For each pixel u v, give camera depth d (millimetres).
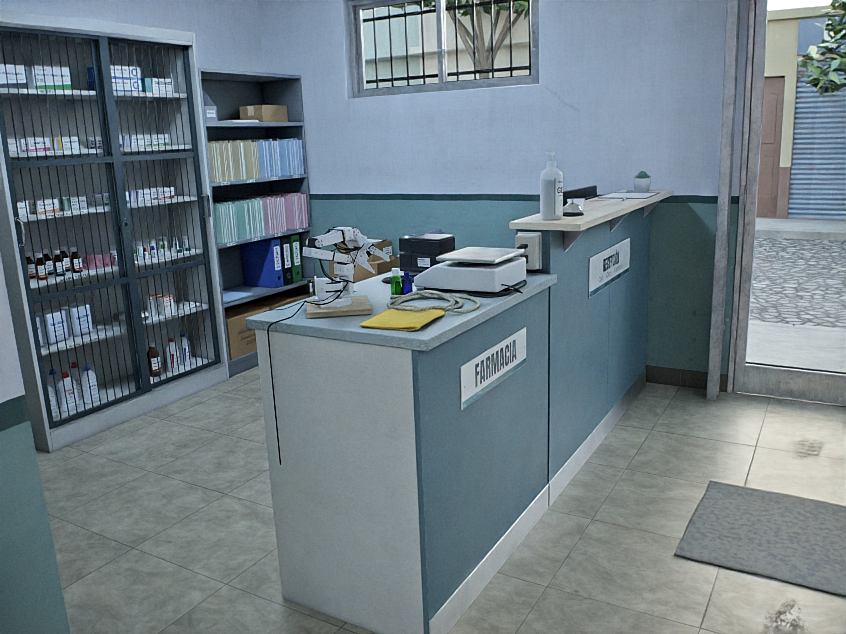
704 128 3591
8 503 997
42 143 3331
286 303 4834
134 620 2143
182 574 2376
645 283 3773
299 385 1985
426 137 4397
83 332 3672
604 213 2691
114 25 3474
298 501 2093
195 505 2842
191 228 4228
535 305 2417
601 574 2287
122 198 3621
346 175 4758
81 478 3111
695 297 3802
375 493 1934
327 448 1986
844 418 3411
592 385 3087
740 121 3500
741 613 2061
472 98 4187
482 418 2126
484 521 2209
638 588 2206
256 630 2084
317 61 4670
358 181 4721
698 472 2944
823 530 2457
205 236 4162
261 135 4923
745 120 3484
